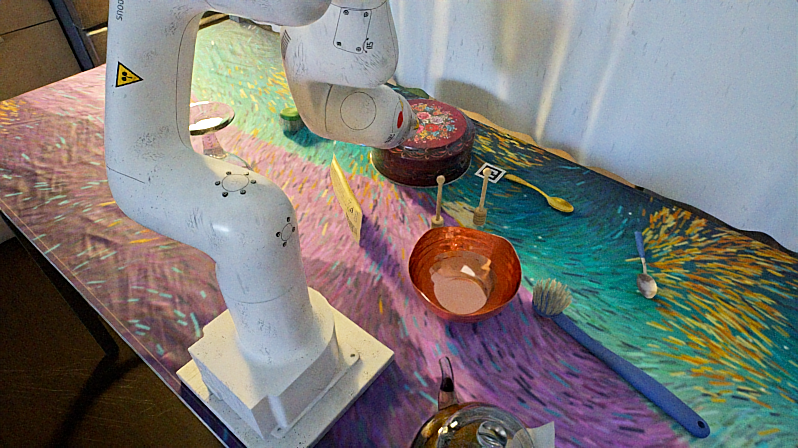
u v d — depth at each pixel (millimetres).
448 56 984
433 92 1069
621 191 864
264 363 509
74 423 1351
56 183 842
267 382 496
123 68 393
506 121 983
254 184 400
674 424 567
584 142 888
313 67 505
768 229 791
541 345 637
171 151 427
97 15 1523
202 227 395
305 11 359
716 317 676
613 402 584
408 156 816
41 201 809
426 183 850
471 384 596
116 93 398
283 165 893
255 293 436
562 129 919
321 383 551
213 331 537
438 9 946
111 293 680
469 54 959
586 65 824
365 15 452
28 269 1732
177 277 702
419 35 1021
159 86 415
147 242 749
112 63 392
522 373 608
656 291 706
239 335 505
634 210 829
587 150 892
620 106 822
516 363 618
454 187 860
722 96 713
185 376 578
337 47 476
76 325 1574
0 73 1530
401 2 988
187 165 412
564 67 837
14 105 1013
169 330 640
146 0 381
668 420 570
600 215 818
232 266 410
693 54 710
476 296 690
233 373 502
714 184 797
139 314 656
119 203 426
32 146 915
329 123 579
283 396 495
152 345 623
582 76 839
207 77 1116
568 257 748
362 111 555
